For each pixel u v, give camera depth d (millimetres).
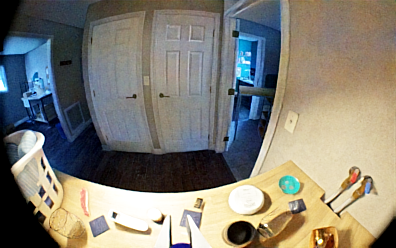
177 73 1452
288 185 342
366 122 157
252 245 127
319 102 380
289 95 558
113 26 988
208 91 1633
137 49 1193
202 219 233
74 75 1303
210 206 290
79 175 601
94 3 722
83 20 989
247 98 4861
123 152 1450
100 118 1221
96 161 1010
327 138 319
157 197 289
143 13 1075
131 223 136
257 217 231
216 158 1723
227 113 1677
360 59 178
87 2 620
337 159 245
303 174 381
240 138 2272
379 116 109
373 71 133
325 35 310
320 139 354
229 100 1628
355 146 182
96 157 1080
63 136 934
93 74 1045
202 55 1484
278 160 595
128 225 124
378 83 117
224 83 1538
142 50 1230
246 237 156
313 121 405
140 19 1090
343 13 192
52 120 1003
